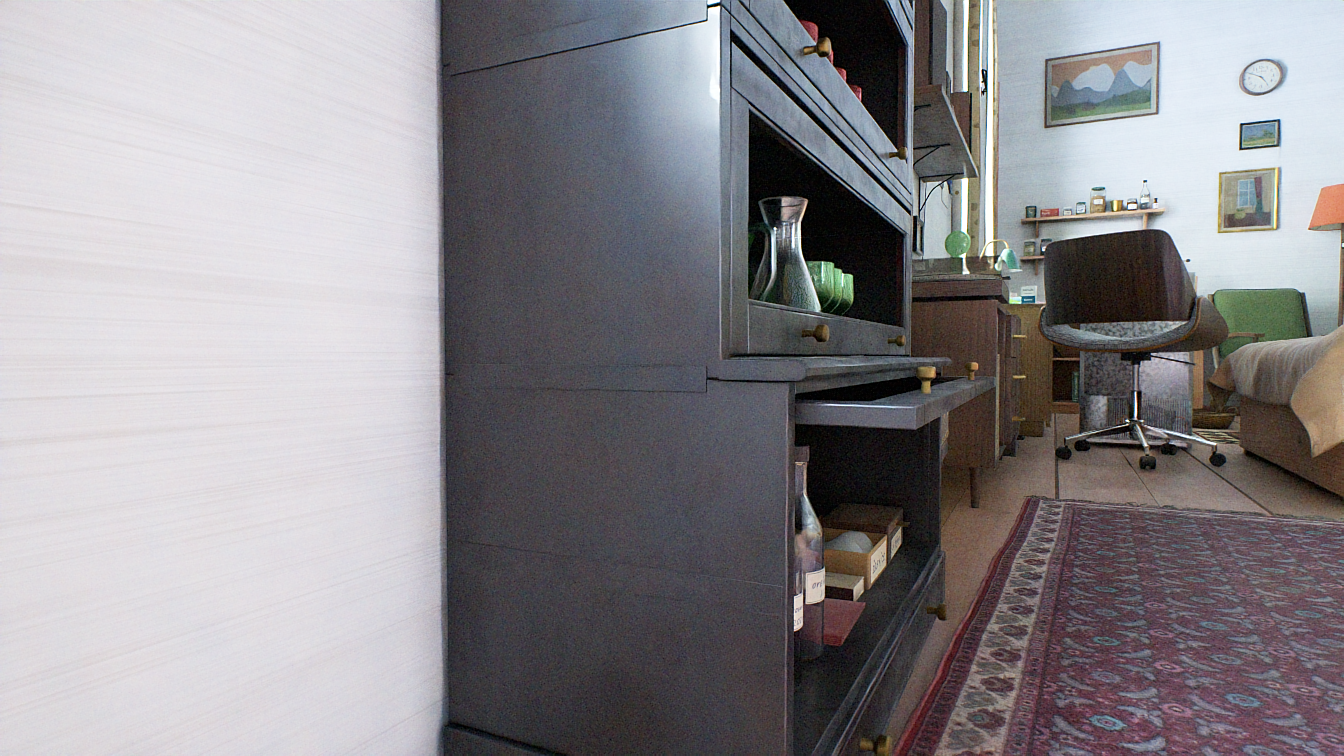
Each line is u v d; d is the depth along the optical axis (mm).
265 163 585
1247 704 987
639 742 661
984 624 1281
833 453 1494
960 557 1728
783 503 596
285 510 604
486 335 723
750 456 607
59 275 465
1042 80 6296
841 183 964
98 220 483
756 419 604
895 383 1395
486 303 722
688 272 627
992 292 2239
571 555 687
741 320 656
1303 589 1470
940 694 1011
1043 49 6286
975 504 2287
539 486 701
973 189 4230
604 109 658
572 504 685
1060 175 6257
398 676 712
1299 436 2699
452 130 735
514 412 711
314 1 621
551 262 687
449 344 744
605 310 663
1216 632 1237
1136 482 2746
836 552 1149
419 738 737
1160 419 3702
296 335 611
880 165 1165
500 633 726
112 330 491
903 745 879
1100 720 943
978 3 4211
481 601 736
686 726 640
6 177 441
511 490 715
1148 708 975
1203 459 3354
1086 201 6179
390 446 699
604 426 667
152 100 511
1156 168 5957
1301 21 5533
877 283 1446
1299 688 1034
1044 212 6210
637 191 646
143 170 507
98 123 482
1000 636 1225
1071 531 1957
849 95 985
